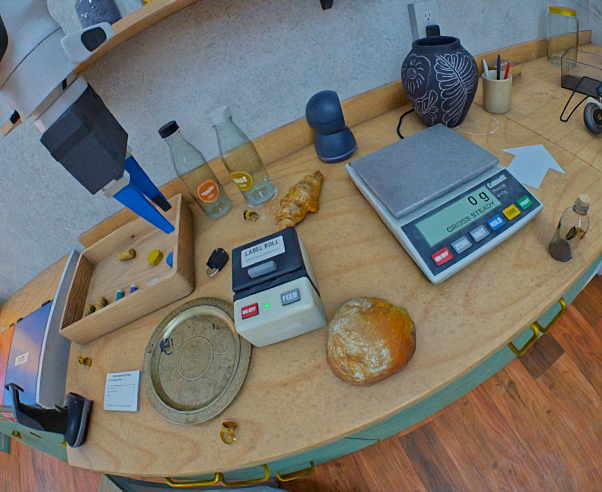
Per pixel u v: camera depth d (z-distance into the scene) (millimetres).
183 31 457
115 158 232
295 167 628
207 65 516
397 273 365
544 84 638
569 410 632
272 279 335
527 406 730
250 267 350
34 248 526
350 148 577
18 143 387
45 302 431
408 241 349
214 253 467
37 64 130
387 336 253
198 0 416
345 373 252
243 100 588
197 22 458
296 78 603
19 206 452
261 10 492
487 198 361
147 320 406
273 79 586
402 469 713
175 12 422
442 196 385
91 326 369
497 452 645
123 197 266
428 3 559
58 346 375
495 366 627
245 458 224
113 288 476
